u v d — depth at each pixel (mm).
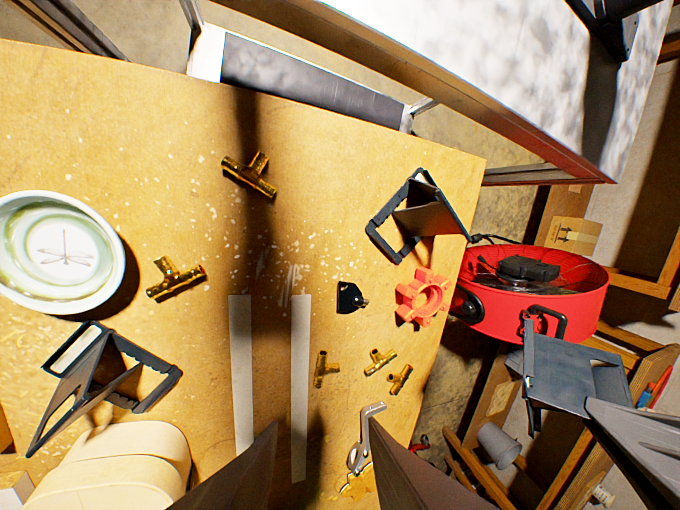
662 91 1159
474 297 910
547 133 274
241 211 204
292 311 246
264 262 224
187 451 243
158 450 205
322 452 325
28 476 197
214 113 178
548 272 876
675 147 1122
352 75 976
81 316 183
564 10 234
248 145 192
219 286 215
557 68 252
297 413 287
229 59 630
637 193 1281
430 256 292
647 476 108
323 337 270
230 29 793
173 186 182
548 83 253
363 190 238
